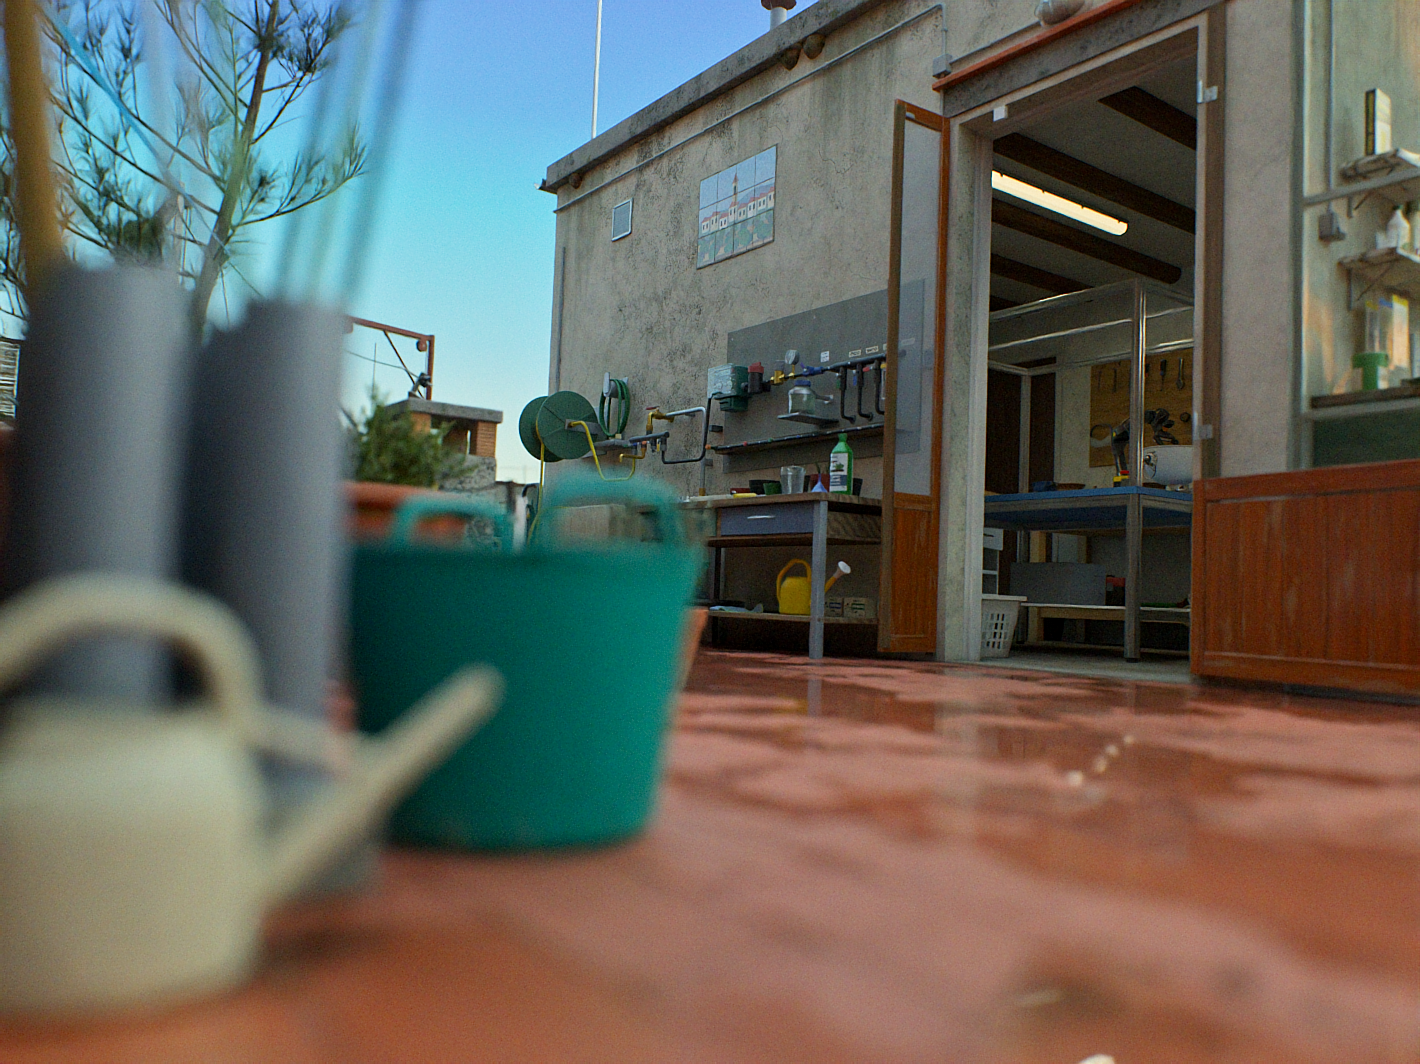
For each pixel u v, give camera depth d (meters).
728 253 5.367
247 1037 0.503
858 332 4.581
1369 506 2.819
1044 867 0.895
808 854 0.909
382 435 2.578
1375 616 2.788
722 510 4.450
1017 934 0.709
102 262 0.665
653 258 5.924
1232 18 3.356
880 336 4.475
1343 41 3.417
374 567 0.856
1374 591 2.794
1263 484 3.090
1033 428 8.010
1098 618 6.794
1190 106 4.874
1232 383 3.282
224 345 0.812
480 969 0.604
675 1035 0.524
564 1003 0.559
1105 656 5.176
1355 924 0.761
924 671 3.465
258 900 0.586
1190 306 4.972
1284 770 1.522
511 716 0.836
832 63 4.822
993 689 2.818
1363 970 0.663
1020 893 0.811
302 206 0.964
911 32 4.462
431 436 2.663
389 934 0.657
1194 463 3.363
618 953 0.640
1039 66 3.919
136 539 0.673
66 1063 0.469
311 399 0.734
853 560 4.532
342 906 0.711
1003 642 4.745
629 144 6.165
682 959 0.634
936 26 4.353
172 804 0.535
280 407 0.725
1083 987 0.614
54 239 0.672
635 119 6.057
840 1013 0.561
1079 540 7.506
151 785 0.531
